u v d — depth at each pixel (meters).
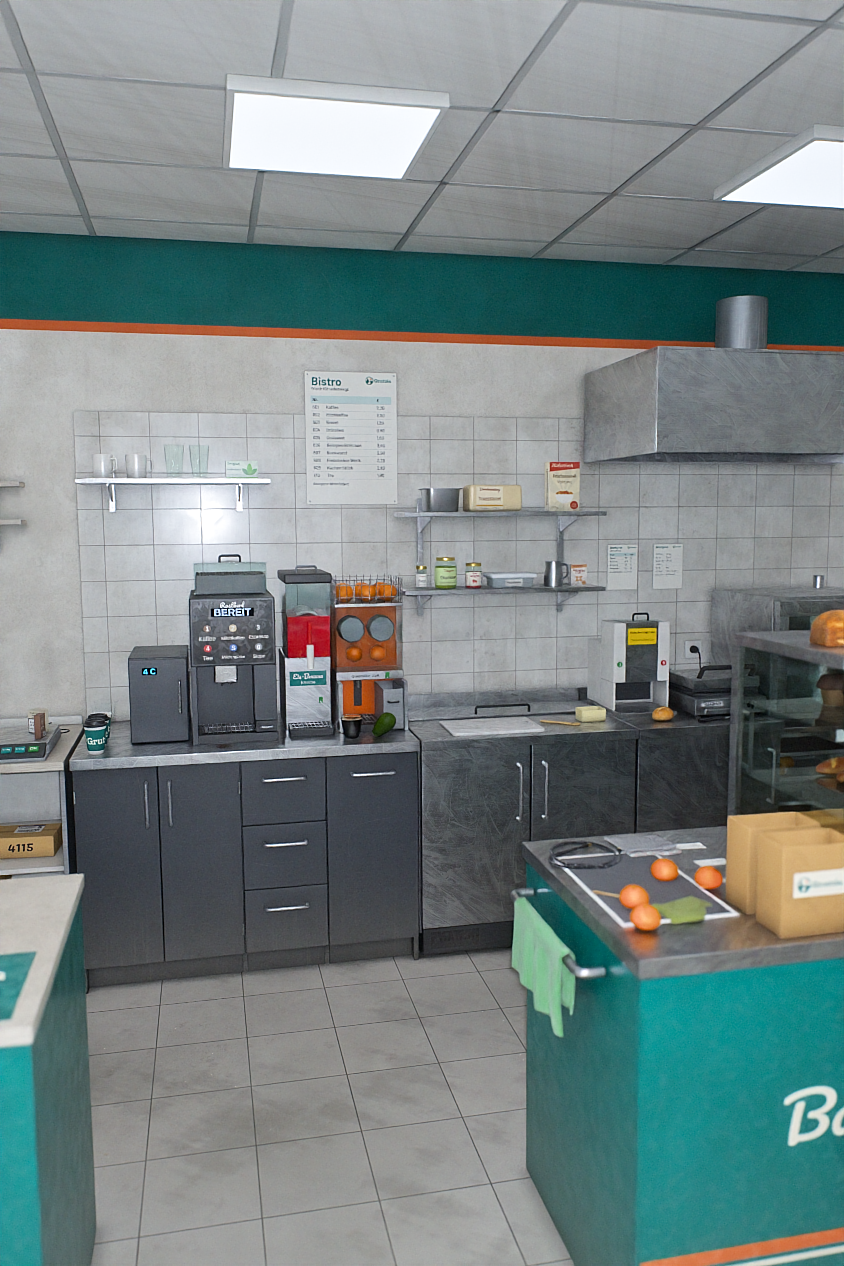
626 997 1.986
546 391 4.477
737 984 1.962
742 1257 2.036
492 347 4.402
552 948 2.188
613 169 3.289
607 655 4.334
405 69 2.548
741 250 4.303
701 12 2.266
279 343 4.207
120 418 4.098
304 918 3.816
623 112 2.827
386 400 4.318
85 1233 2.267
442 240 4.115
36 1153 1.706
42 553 4.099
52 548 4.105
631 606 4.670
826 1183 2.060
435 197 3.556
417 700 4.476
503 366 4.422
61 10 2.242
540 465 4.500
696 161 3.223
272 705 3.818
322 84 2.611
